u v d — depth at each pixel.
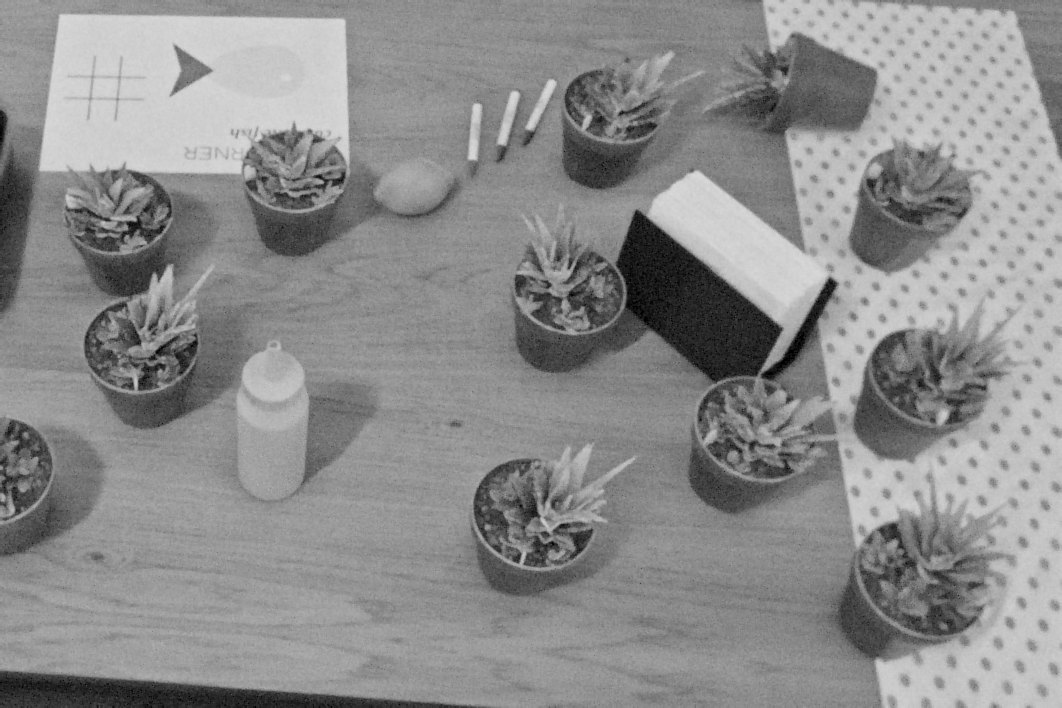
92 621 1.027
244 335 1.171
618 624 1.035
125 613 1.031
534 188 1.268
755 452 1.011
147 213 1.131
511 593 1.041
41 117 1.302
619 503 1.091
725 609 1.043
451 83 1.339
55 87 1.322
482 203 1.257
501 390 1.146
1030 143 1.312
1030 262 1.233
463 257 1.222
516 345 1.170
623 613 1.040
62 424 1.119
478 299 1.197
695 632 1.033
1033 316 1.200
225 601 1.038
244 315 1.182
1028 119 1.329
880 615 0.958
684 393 1.149
